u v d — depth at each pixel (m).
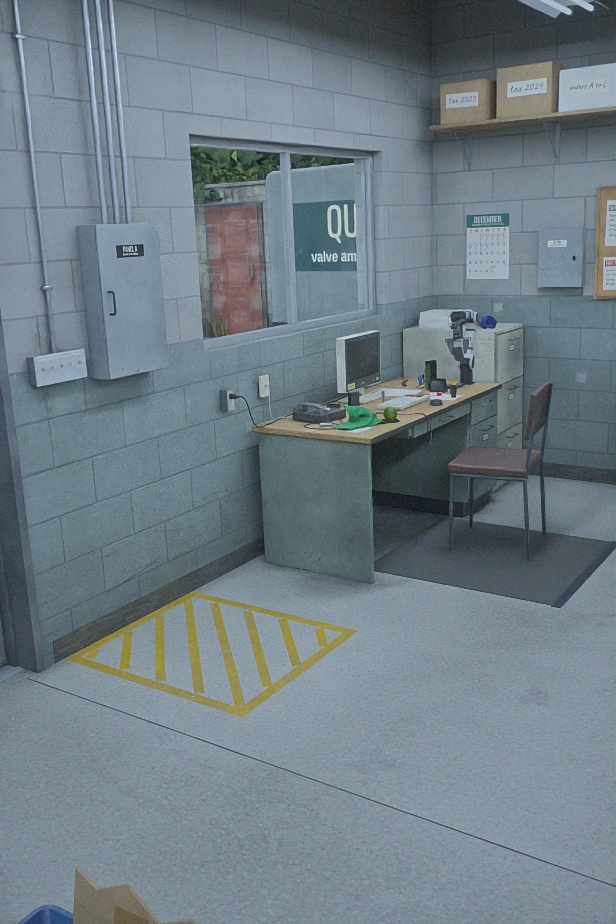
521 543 4.925
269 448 4.623
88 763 3.047
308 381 5.145
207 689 3.506
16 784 2.947
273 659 3.727
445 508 5.451
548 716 3.211
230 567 4.711
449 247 6.199
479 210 6.022
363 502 4.378
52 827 2.723
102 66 3.582
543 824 2.640
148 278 3.844
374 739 3.115
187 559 4.422
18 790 2.914
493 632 3.885
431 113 6.037
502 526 5.211
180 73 4.031
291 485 4.599
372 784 2.865
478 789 2.816
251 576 4.633
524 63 5.643
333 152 5.238
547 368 6.013
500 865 2.480
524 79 5.336
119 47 3.720
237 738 3.158
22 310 3.456
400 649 3.766
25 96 3.340
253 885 2.445
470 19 5.765
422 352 5.936
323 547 4.577
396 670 3.590
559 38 5.496
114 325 3.710
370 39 5.311
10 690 3.565
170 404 4.204
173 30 3.967
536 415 4.580
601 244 5.626
